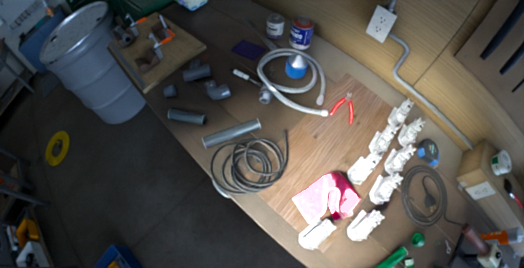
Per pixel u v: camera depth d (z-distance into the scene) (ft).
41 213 3.981
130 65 2.392
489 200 1.555
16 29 4.318
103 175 4.662
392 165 1.839
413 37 1.768
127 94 4.815
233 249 4.121
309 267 1.567
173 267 3.873
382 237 1.659
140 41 2.600
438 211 1.735
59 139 5.042
